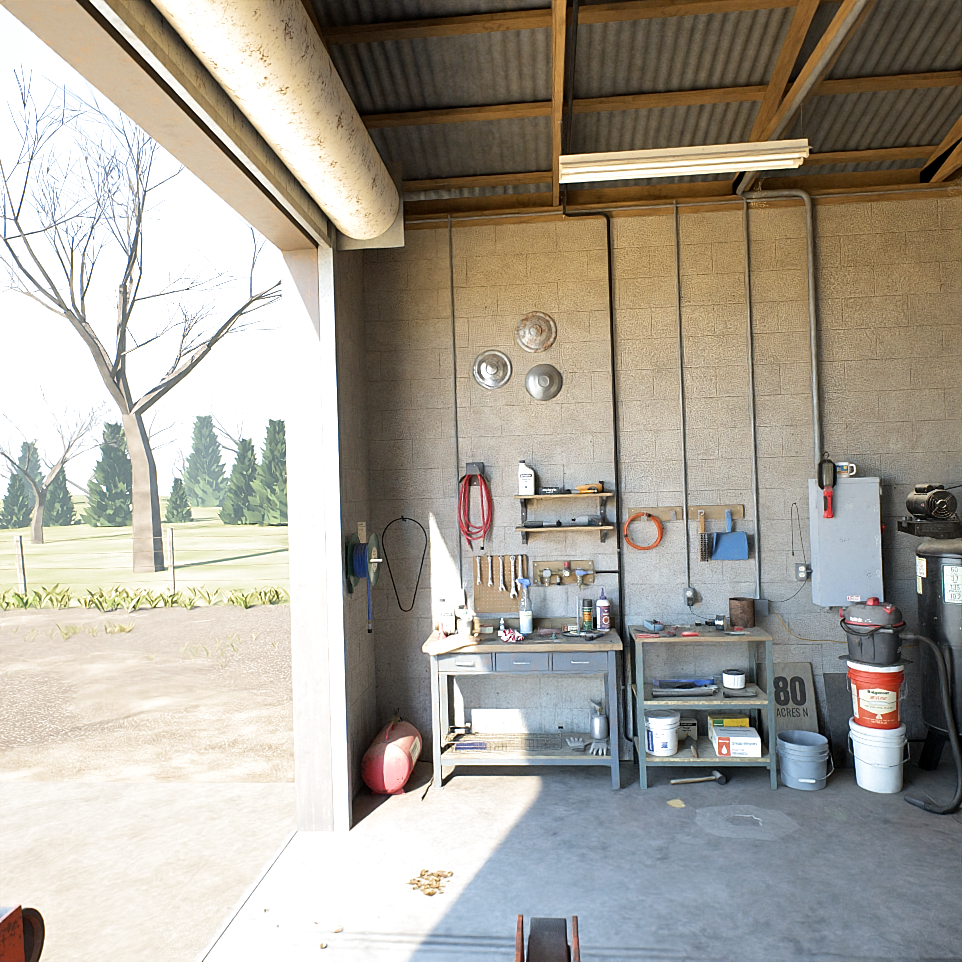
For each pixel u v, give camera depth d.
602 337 4.908
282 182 3.328
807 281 4.795
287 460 4.009
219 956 2.922
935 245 4.728
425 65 4.098
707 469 4.841
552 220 4.946
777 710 4.712
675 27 3.854
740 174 4.804
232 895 3.366
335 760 3.974
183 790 4.588
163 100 2.462
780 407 4.804
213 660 8.254
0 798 4.550
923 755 4.560
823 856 3.553
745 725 4.626
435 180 4.989
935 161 4.715
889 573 4.736
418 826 4.000
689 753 4.465
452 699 4.976
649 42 3.962
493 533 4.961
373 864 3.607
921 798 4.157
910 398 4.733
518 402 4.953
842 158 4.772
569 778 4.593
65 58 2.212
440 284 5.006
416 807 4.240
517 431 4.952
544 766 4.802
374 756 4.351
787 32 3.895
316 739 3.982
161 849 3.827
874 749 4.244
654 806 4.158
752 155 3.659
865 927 2.983
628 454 4.887
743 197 4.789
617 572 4.849
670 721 4.414
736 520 4.824
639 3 3.670
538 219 4.955
